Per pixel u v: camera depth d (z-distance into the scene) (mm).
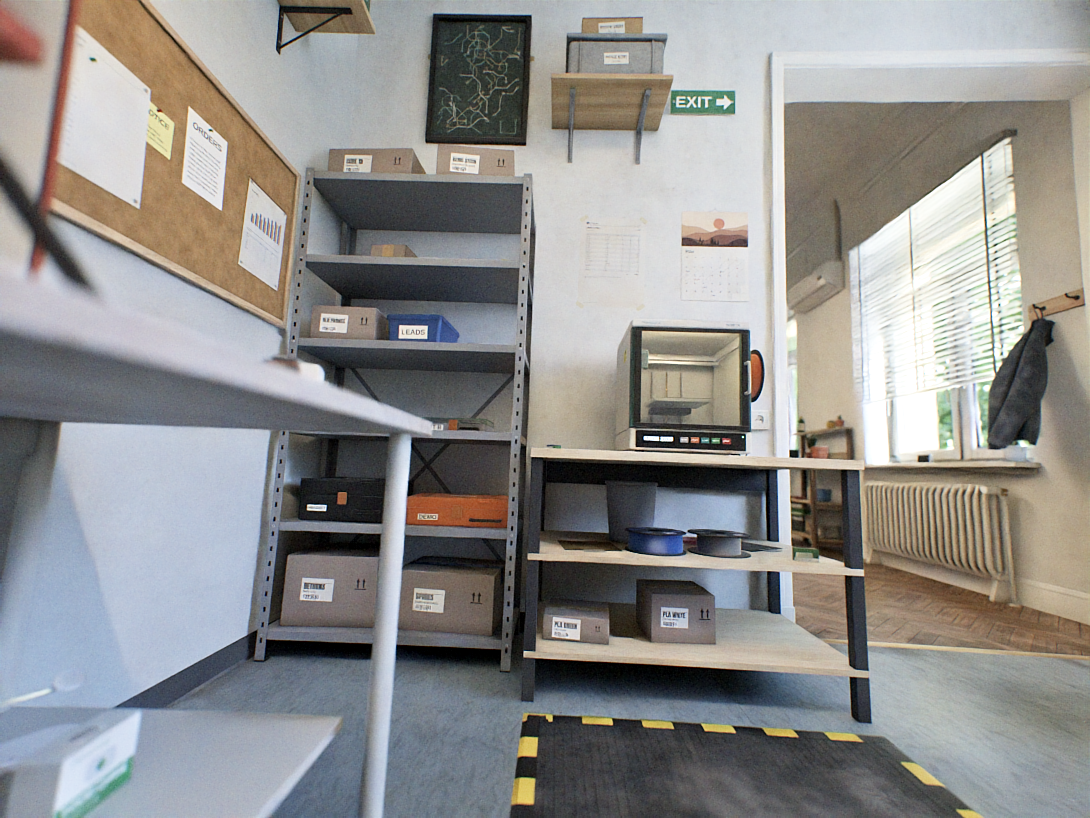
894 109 3879
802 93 2433
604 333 2160
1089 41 2264
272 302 1705
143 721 857
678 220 2215
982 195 3205
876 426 4400
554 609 1609
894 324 3996
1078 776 1204
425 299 2169
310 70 1945
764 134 2254
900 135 4029
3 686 883
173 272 1279
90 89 1051
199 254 1363
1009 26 2284
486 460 2105
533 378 2144
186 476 1364
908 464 3657
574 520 2065
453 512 1721
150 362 305
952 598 2979
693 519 2054
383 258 1805
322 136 2050
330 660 1668
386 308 2200
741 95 2280
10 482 938
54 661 1035
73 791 617
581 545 1650
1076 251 2691
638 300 2173
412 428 835
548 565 2046
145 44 1183
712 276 2175
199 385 396
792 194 5050
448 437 1718
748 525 2045
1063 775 1204
